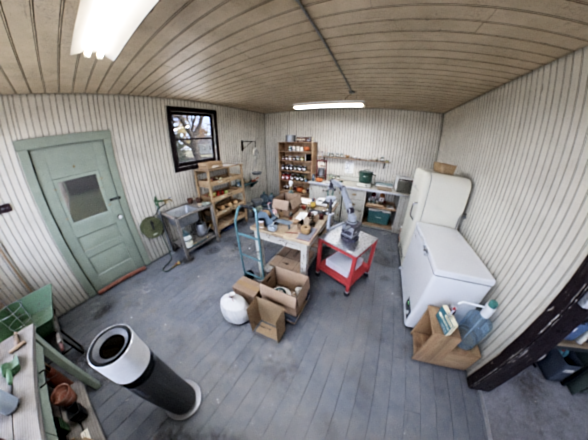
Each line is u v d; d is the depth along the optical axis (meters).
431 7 0.528
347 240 1.946
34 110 0.799
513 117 0.938
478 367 0.844
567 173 0.495
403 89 1.882
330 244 1.955
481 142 1.471
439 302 1.231
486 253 1.222
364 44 1.033
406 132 3.108
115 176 1.742
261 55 1.278
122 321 1.378
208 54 1.151
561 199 0.535
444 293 1.186
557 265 0.511
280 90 2.386
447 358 1.005
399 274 2.267
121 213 1.902
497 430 0.484
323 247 2.988
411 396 0.897
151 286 1.935
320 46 1.128
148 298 1.746
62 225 1.244
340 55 1.257
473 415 0.636
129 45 0.759
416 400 0.861
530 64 0.598
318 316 1.722
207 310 1.724
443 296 1.198
